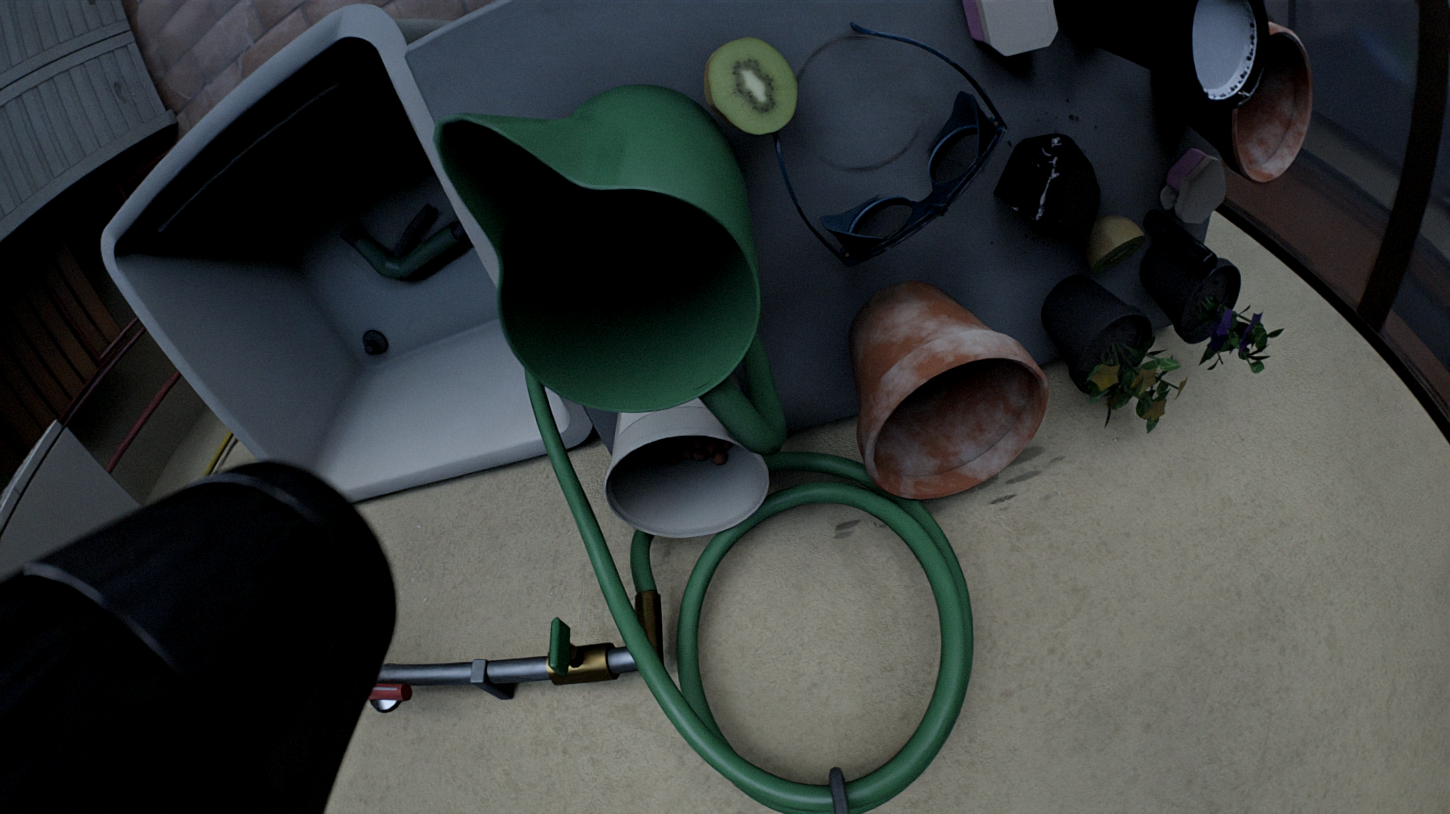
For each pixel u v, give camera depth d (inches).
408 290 27.63
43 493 9.27
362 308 27.91
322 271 25.81
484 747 14.55
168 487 35.69
